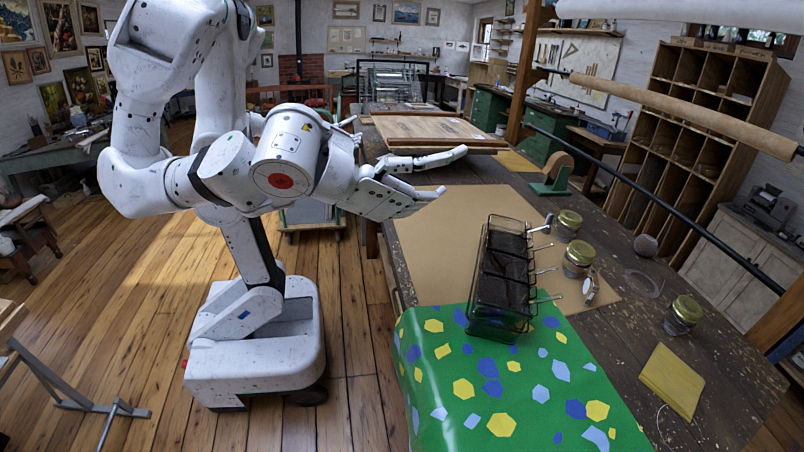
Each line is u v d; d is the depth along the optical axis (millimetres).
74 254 1650
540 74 1425
